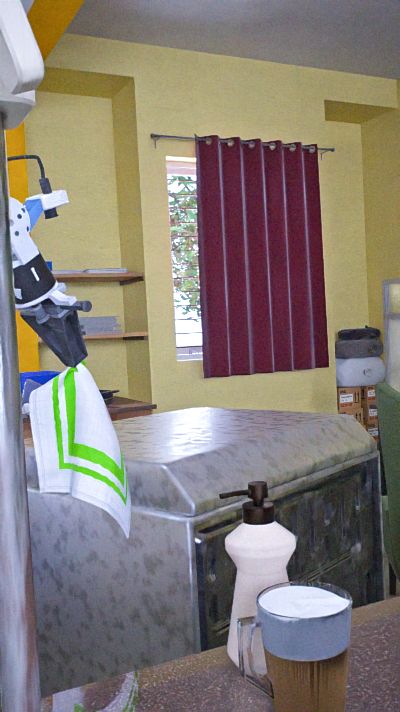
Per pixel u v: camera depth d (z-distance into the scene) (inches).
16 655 8.20
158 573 51.76
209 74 230.07
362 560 69.12
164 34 213.29
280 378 244.73
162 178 223.34
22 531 8.22
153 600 52.32
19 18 6.44
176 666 26.56
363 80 258.35
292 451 61.60
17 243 30.13
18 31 6.44
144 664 53.49
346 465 66.29
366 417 264.62
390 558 113.35
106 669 56.55
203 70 229.06
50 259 229.57
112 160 238.38
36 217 31.60
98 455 33.29
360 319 287.11
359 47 231.65
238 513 55.13
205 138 226.30
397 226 270.12
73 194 232.57
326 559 64.83
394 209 270.96
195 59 227.70
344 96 254.63
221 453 56.10
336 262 281.14
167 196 224.24
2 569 8.15
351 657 26.55
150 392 224.16
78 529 57.65
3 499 8.11
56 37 164.67
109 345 239.20
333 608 20.72
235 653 25.70
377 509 71.98
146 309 222.38
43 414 34.50
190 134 227.43
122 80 220.98
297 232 241.72
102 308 237.83
